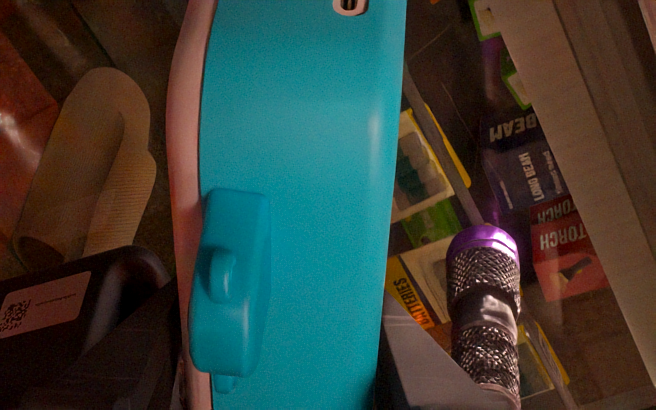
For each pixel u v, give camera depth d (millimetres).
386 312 249
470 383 222
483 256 321
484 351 299
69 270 357
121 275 352
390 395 235
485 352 298
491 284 314
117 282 351
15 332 347
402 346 235
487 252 322
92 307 339
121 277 352
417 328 243
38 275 363
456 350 307
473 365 297
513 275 321
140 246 353
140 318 242
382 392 248
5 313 357
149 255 352
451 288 322
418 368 227
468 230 330
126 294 357
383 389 248
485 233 327
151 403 244
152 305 248
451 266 328
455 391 220
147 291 357
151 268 351
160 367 240
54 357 330
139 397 221
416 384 222
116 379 219
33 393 201
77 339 331
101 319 338
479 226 329
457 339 308
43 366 330
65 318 341
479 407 203
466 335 305
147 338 235
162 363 242
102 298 342
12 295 362
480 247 323
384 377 250
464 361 300
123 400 207
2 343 347
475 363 297
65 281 354
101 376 220
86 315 337
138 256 349
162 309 247
